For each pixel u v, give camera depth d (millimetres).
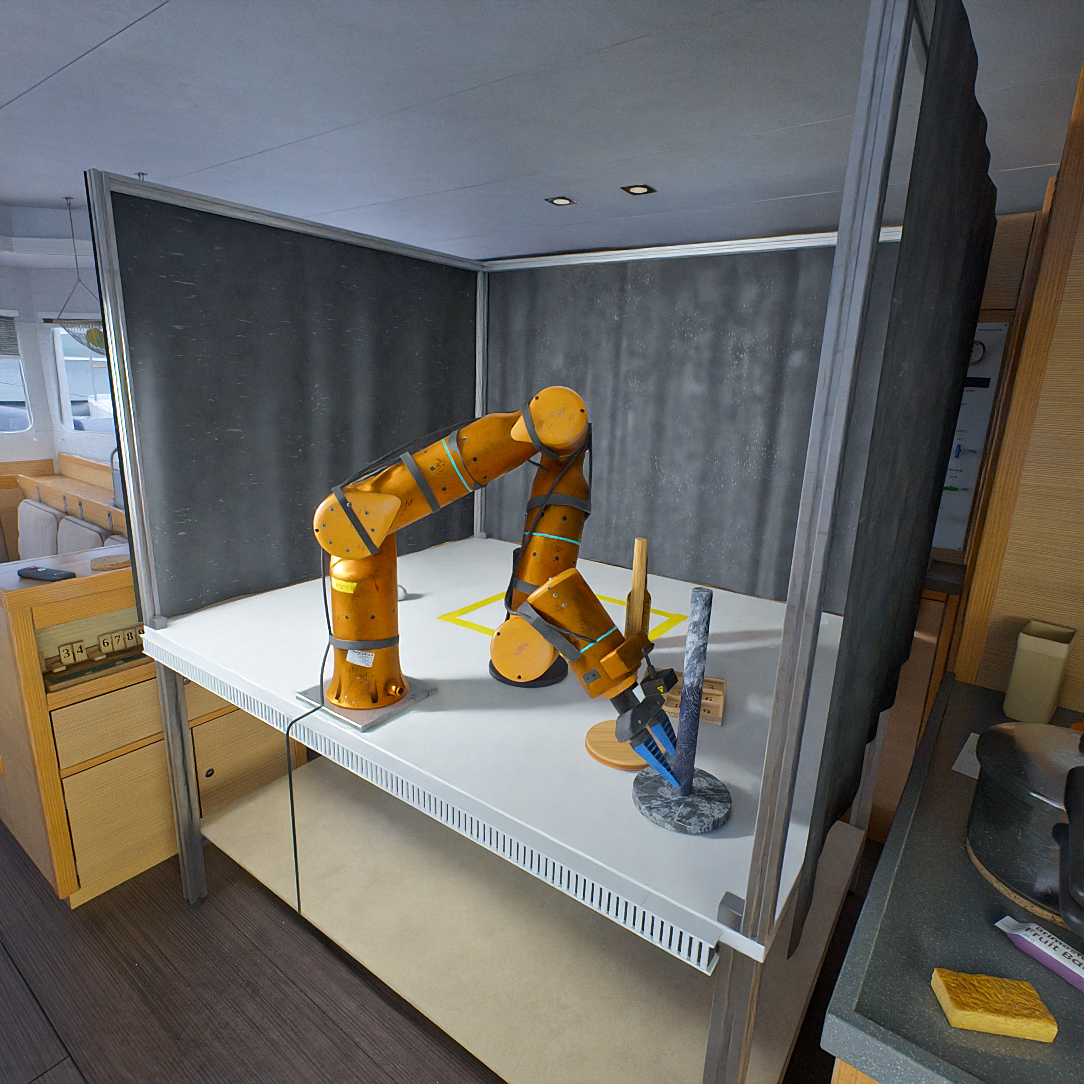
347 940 1449
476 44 1160
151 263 1496
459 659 1484
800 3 993
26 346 3078
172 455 1601
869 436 1741
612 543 2265
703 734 1208
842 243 578
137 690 1779
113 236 1389
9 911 1774
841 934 1799
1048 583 1160
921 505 1200
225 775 2040
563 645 992
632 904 820
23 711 1594
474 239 2695
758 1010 1322
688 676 946
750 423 1911
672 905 816
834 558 1849
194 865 1790
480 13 1062
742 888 844
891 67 534
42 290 3038
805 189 1847
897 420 791
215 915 1786
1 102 1522
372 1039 1471
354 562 1190
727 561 2044
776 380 1848
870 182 557
